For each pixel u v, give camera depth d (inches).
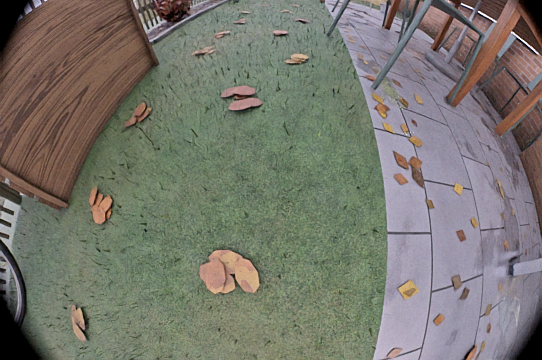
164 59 26.06
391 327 8.37
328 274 10.87
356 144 16.16
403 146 16.39
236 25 33.94
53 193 9.48
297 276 10.84
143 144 15.87
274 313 9.55
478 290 7.95
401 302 9.32
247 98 18.88
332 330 8.81
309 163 15.02
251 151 15.47
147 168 14.48
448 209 12.88
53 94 7.45
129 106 19.33
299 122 17.21
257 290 10.32
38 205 10.52
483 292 7.58
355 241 11.96
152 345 7.05
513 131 23.72
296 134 16.47
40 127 6.69
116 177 13.89
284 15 39.46
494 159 16.93
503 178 14.96
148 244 11.22
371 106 19.13
